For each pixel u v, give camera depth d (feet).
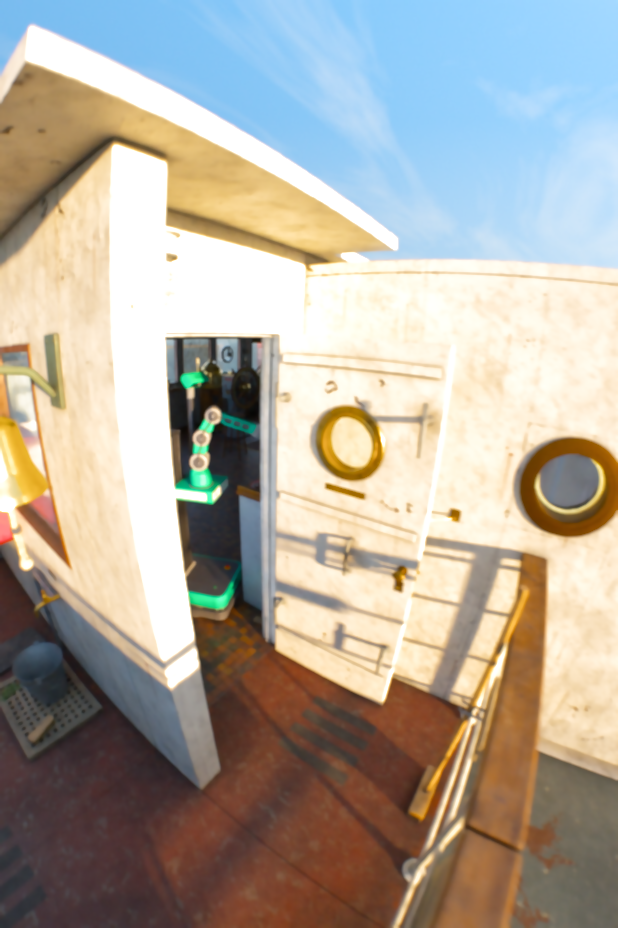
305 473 5.648
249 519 7.928
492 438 4.632
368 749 5.227
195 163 2.344
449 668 5.912
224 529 12.319
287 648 7.130
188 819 4.005
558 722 4.857
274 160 2.524
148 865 3.347
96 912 2.712
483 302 4.216
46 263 2.755
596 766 4.661
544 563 4.388
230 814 4.139
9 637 6.730
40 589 6.176
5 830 3.323
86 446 2.992
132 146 1.949
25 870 2.941
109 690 5.519
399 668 6.578
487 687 4.866
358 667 6.064
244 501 7.865
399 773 4.786
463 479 5.018
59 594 5.448
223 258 4.149
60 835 3.467
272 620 7.354
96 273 2.266
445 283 4.421
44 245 2.718
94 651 5.148
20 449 2.774
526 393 4.220
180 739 4.002
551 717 4.919
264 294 4.927
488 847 1.495
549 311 3.781
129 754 4.837
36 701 5.307
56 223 2.500
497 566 5.004
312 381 5.141
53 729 4.877
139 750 4.934
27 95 1.278
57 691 5.358
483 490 4.881
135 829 3.759
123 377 2.453
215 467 18.035
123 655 4.160
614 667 4.175
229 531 12.209
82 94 1.370
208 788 4.485
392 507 4.933
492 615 5.216
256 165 2.422
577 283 3.494
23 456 2.803
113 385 2.445
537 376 4.083
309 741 5.379
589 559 4.175
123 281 2.244
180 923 2.769
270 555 6.815
